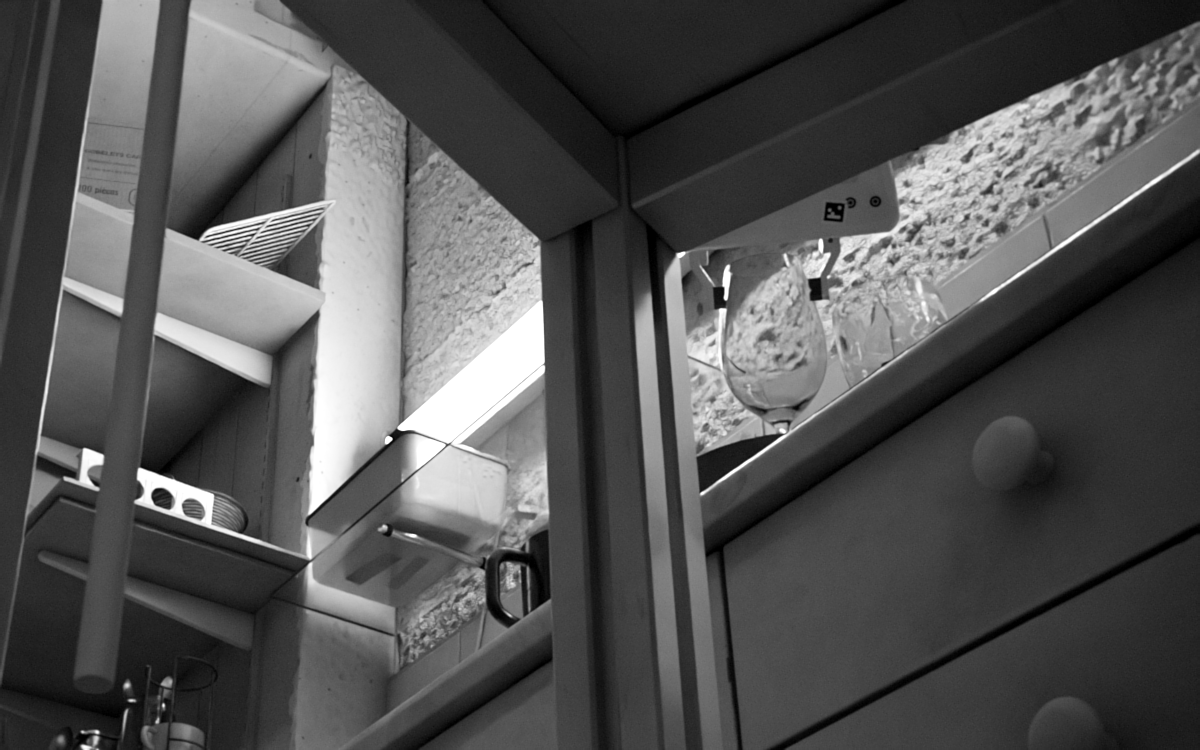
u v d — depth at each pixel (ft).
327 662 8.755
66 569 8.752
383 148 10.742
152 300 0.982
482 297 9.448
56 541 8.670
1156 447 3.036
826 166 2.330
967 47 2.178
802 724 3.512
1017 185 6.437
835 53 2.299
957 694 3.216
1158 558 2.963
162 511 8.528
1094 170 6.150
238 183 11.517
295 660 8.742
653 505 2.152
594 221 2.411
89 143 9.854
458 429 8.824
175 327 9.809
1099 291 3.244
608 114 2.438
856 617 3.482
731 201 2.381
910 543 3.427
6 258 1.427
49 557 8.719
